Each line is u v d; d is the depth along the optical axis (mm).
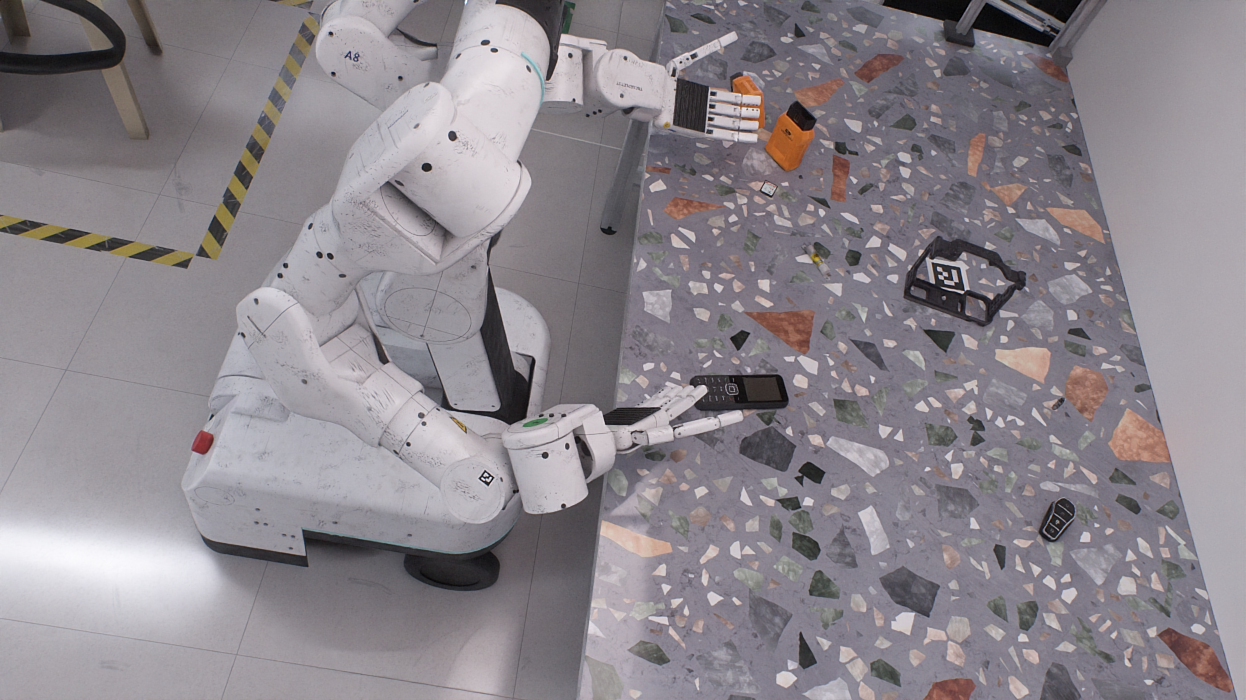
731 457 1250
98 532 1805
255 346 1030
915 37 1883
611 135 2707
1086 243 1639
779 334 1385
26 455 1859
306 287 998
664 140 1567
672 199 1495
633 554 1145
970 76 1847
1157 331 1490
